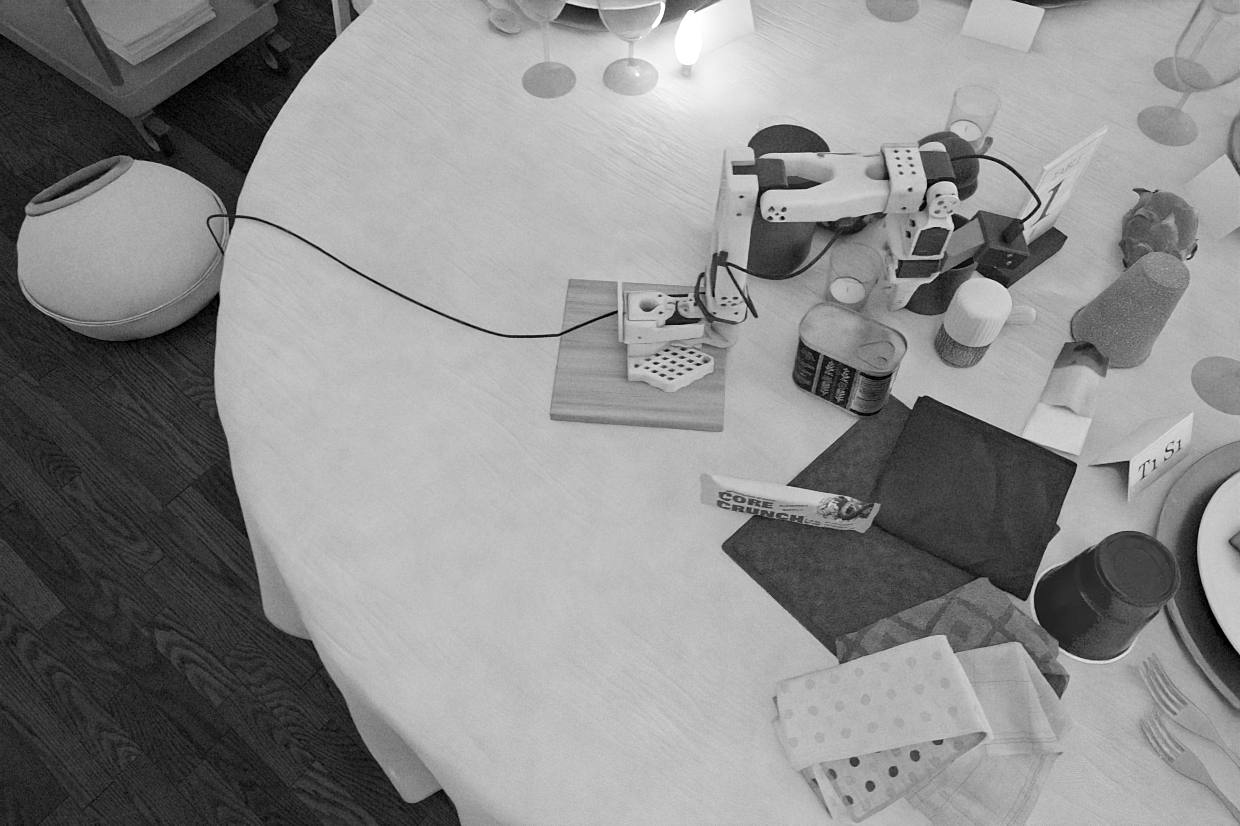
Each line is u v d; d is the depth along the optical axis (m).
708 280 0.891
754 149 0.939
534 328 1.009
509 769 0.768
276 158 1.129
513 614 0.843
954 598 0.818
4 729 1.533
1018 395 0.964
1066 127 1.169
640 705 0.802
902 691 0.776
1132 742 0.786
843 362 0.891
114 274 1.793
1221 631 0.825
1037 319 1.015
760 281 1.042
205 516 1.730
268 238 1.059
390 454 0.929
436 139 1.159
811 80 1.215
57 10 2.227
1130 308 0.930
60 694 1.562
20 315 1.971
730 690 0.808
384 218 1.091
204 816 1.464
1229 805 0.752
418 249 1.066
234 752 1.513
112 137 2.247
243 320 1.003
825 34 1.262
